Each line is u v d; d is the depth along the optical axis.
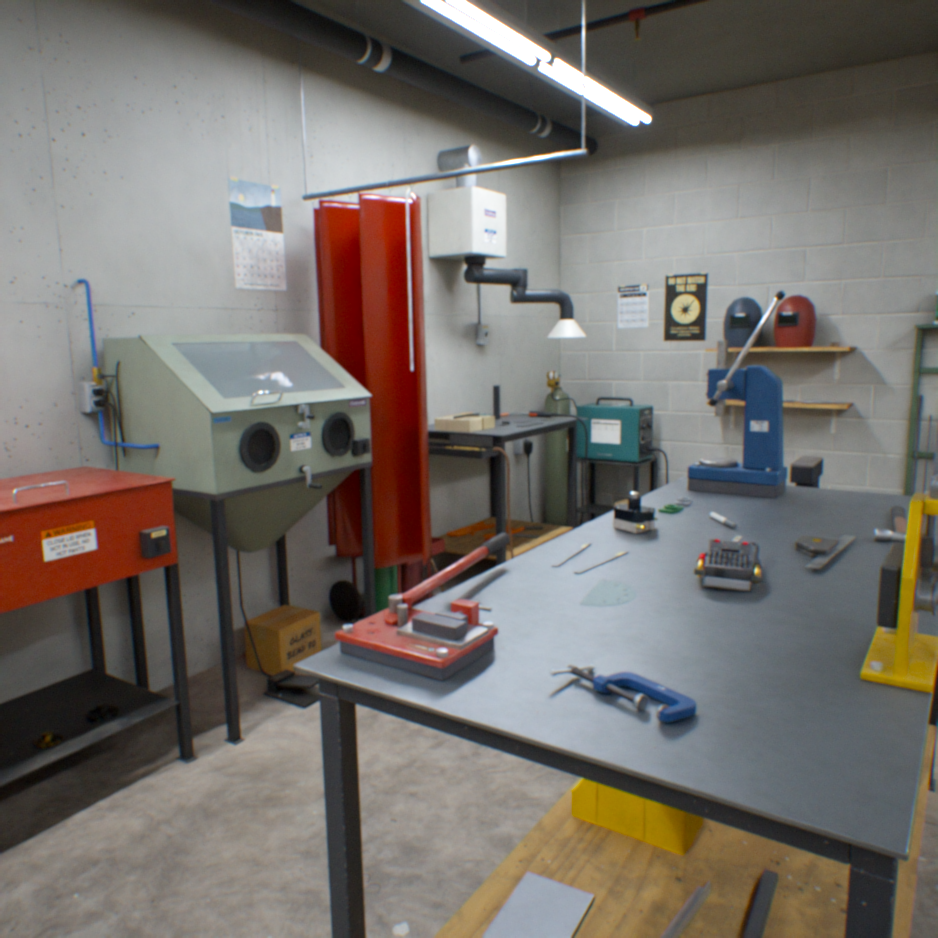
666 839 1.720
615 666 1.123
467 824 2.147
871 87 4.307
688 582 1.498
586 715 0.980
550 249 5.382
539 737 0.928
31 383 2.517
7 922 1.812
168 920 1.809
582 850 1.726
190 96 2.923
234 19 3.060
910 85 4.208
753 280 4.803
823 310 4.608
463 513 4.721
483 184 4.622
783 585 1.470
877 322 4.464
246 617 3.351
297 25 2.957
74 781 2.393
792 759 0.870
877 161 4.343
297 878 1.943
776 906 1.547
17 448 2.496
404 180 3.076
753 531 1.876
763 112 4.635
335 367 3.065
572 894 1.581
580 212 5.368
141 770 2.449
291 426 2.701
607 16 3.602
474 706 1.009
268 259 3.296
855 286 4.496
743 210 4.775
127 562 2.258
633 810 1.756
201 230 3.009
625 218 5.197
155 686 2.997
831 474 4.717
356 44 3.214
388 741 2.599
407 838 2.091
